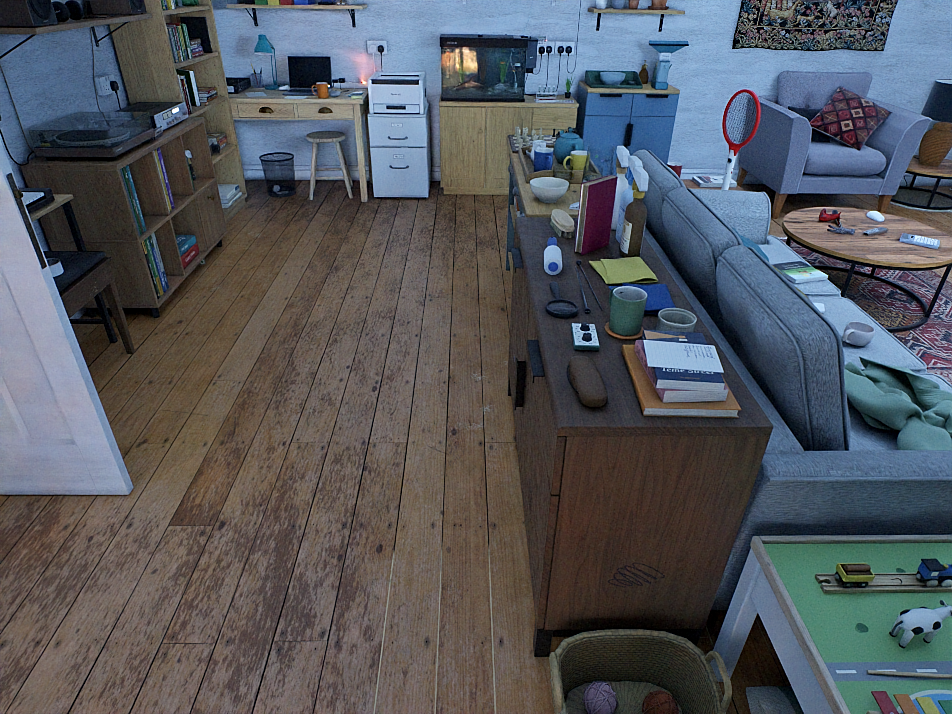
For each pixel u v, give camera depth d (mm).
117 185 2712
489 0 4518
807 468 1271
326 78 4571
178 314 3139
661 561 1391
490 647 1608
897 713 979
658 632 1452
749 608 1377
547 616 1492
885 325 3124
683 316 1505
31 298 1657
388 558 1848
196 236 3560
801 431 1459
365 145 5055
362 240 4038
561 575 1412
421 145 4537
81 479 2006
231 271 3596
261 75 4763
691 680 1436
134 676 1527
